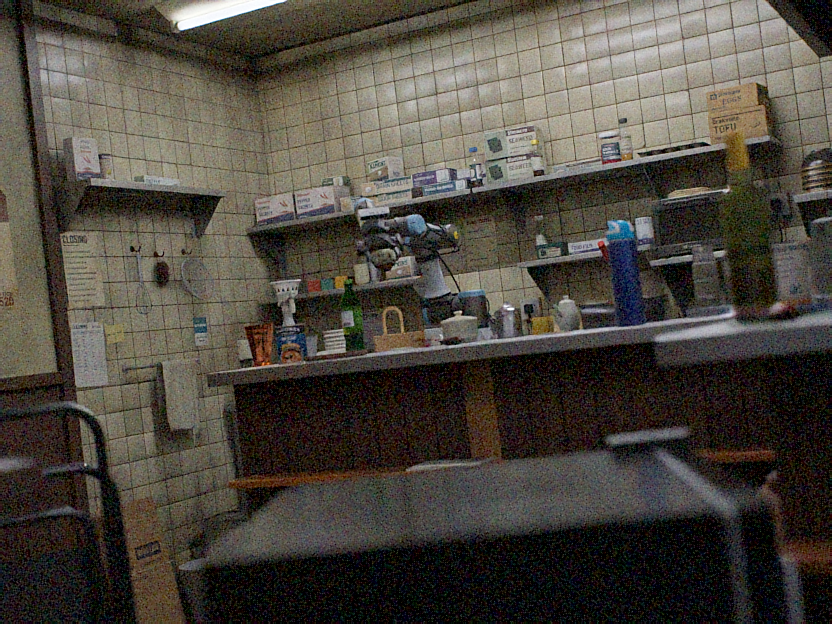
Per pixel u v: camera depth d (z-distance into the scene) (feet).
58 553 6.889
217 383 11.046
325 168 17.636
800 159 14.467
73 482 13.645
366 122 17.279
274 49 17.757
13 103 13.560
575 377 9.858
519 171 15.521
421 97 16.851
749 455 8.815
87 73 14.734
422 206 16.463
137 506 14.347
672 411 9.489
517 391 10.108
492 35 16.301
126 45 15.466
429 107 16.795
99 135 14.799
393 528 3.513
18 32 13.759
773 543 3.216
